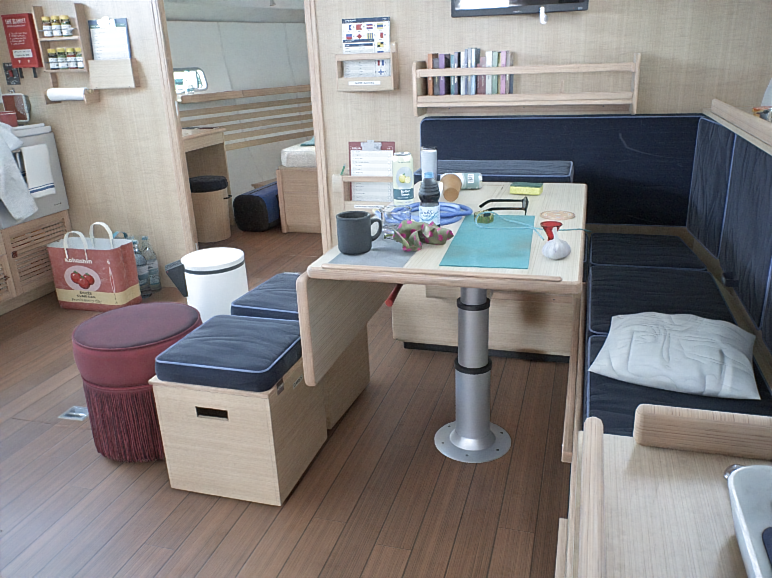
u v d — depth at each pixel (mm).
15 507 1904
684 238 2849
